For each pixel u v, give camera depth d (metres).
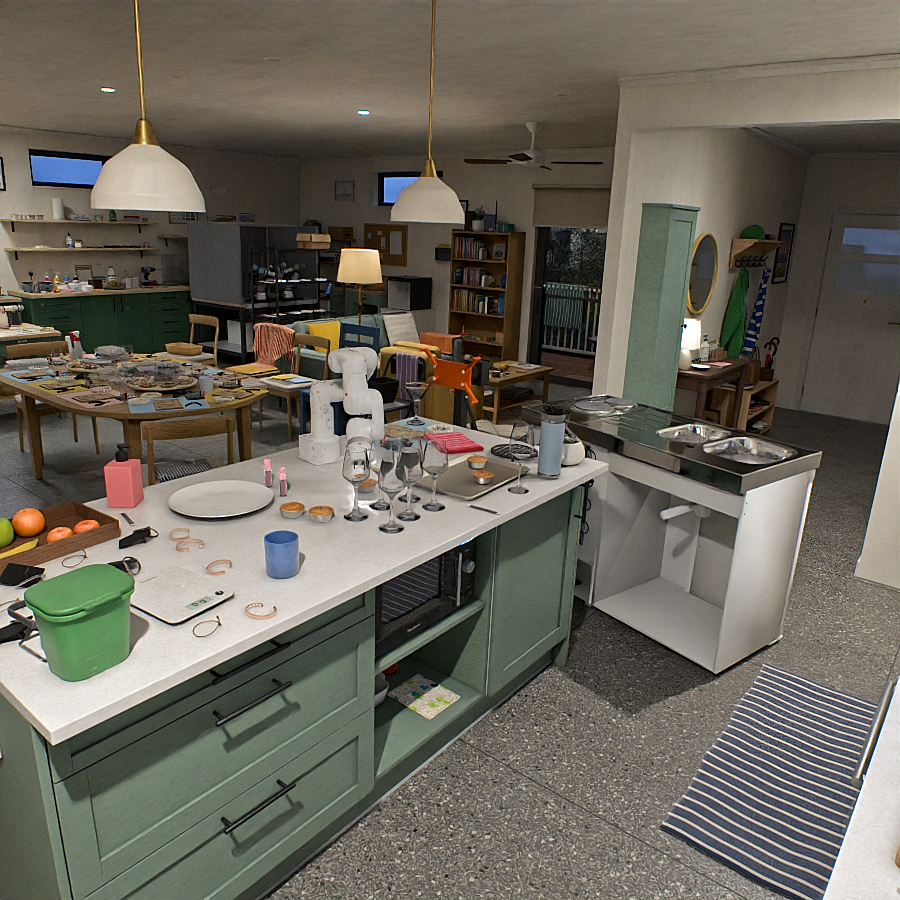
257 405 6.999
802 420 7.287
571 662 3.023
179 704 1.480
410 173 9.311
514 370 6.968
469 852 2.073
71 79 4.760
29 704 1.236
